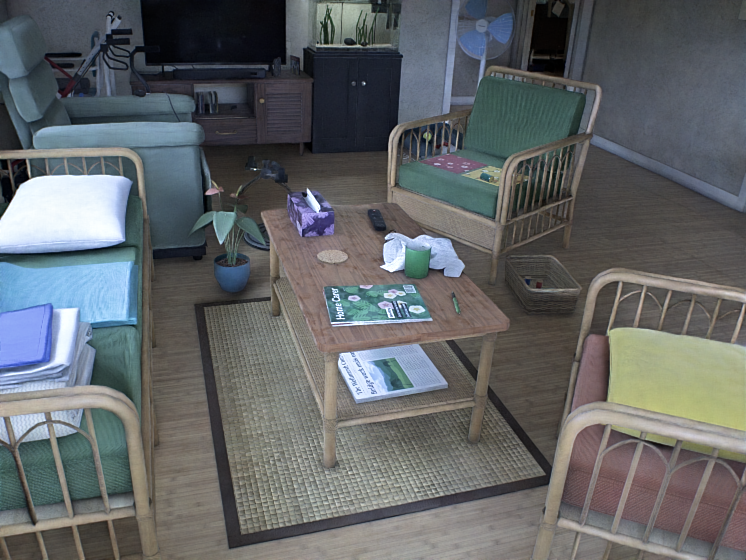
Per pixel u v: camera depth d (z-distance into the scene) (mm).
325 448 1846
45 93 2760
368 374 1991
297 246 2201
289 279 1986
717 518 1256
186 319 2599
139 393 1567
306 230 2265
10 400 1141
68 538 1600
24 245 2007
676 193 4420
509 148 3343
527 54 6623
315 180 4274
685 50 4452
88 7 4289
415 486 1825
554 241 3521
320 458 1910
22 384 1307
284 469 1861
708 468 1178
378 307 1823
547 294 2714
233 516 1693
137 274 2012
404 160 4797
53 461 1267
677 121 4599
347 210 2534
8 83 2607
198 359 2349
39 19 4232
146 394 1667
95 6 4299
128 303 1815
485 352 1860
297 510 1724
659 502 1238
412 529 1690
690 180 4522
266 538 1634
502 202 2841
